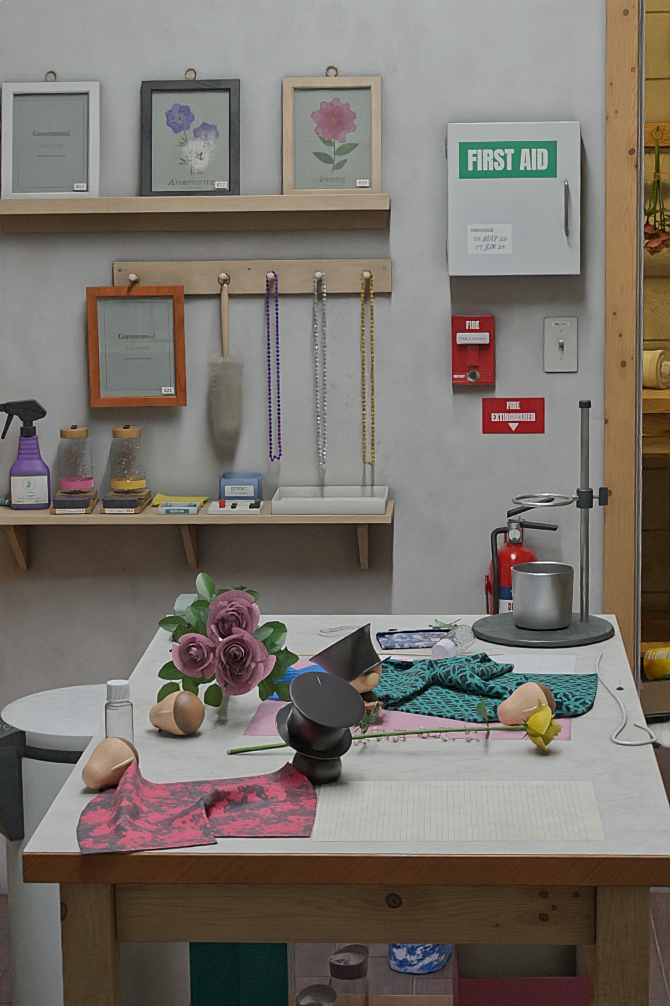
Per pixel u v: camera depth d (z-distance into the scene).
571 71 4.709
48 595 4.961
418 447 4.858
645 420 6.513
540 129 4.618
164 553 4.930
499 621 3.679
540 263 4.662
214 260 4.818
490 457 4.853
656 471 7.149
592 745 2.991
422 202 4.772
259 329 4.837
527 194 4.641
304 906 2.644
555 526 4.791
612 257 4.753
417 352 4.825
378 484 4.877
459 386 4.831
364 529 4.747
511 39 4.706
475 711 3.154
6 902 5.028
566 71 4.710
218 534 4.916
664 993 4.451
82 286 4.844
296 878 2.575
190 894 2.650
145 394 4.833
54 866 2.590
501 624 3.657
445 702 3.204
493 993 3.290
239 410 4.798
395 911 2.638
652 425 6.514
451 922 2.636
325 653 3.093
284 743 2.969
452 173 4.643
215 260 4.818
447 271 4.793
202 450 4.887
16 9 4.756
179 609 3.609
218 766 2.920
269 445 4.877
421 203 4.772
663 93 6.955
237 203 4.689
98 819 2.698
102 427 4.892
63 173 4.760
